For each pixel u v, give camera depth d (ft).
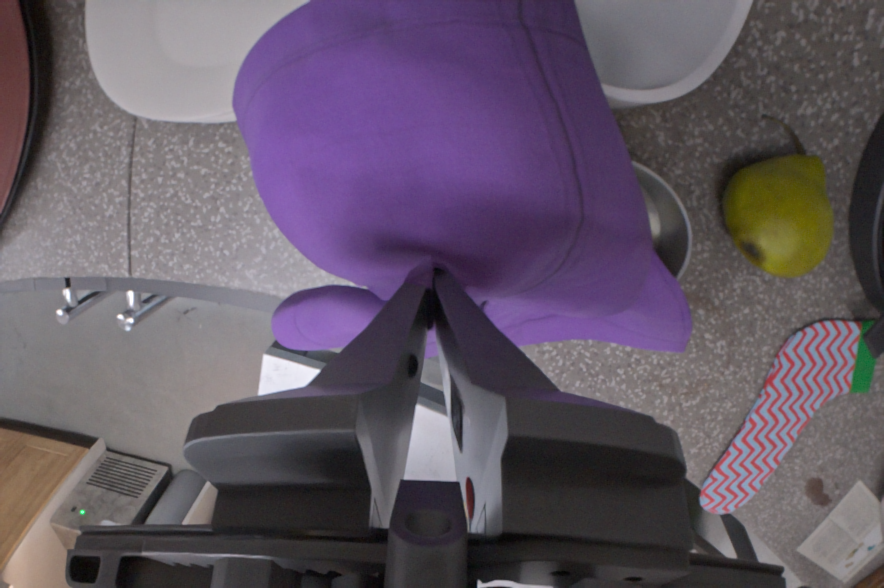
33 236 0.587
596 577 0.167
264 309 0.943
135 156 0.445
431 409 1.059
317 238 0.274
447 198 0.227
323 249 0.280
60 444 5.060
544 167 0.174
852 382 0.320
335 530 0.210
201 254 0.684
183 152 0.455
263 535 0.230
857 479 0.489
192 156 0.466
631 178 0.182
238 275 0.727
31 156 0.363
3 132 0.257
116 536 0.276
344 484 0.209
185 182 0.523
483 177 0.198
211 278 0.738
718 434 0.705
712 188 0.246
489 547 0.173
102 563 0.272
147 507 5.333
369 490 0.211
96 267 0.704
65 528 4.717
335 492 0.215
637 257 0.272
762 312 0.392
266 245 0.658
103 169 0.459
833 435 0.469
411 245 0.271
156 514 5.154
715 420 0.680
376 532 0.235
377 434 0.209
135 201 0.553
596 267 0.295
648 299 0.358
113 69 0.178
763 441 0.630
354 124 0.177
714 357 0.557
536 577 0.182
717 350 0.539
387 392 0.210
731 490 0.799
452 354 0.249
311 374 1.041
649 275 0.321
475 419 0.214
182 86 0.246
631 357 0.662
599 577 0.167
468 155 0.183
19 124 0.256
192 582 0.266
